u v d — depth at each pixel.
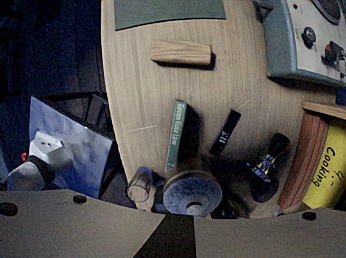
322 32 0.104
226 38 0.191
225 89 0.222
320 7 0.077
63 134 0.384
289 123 0.243
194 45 0.172
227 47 0.197
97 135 0.386
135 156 0.265
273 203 0.330
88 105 0.770
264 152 0.266
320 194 0.229
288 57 0.139
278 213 0.327
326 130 0.209
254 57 0.201
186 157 0.230
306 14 0.098
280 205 0.308
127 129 0.246
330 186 0.199
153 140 0.254
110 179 0.671
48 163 0.320
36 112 0.353
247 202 0.319
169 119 0.240
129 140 0.253
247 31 0.184
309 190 0.271
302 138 0.241
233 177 0.286
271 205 0.333
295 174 0.262
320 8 0.079
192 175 0.178
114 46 0.194
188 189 0.175
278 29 0.137
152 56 0.178
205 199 0.176
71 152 0.407
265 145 0.260
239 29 0.184
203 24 0.184
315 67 0.129
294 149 0.266
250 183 0.295
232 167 0.277
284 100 0.226
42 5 0.564
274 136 0.234
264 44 0.190
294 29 0.113
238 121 0.242
